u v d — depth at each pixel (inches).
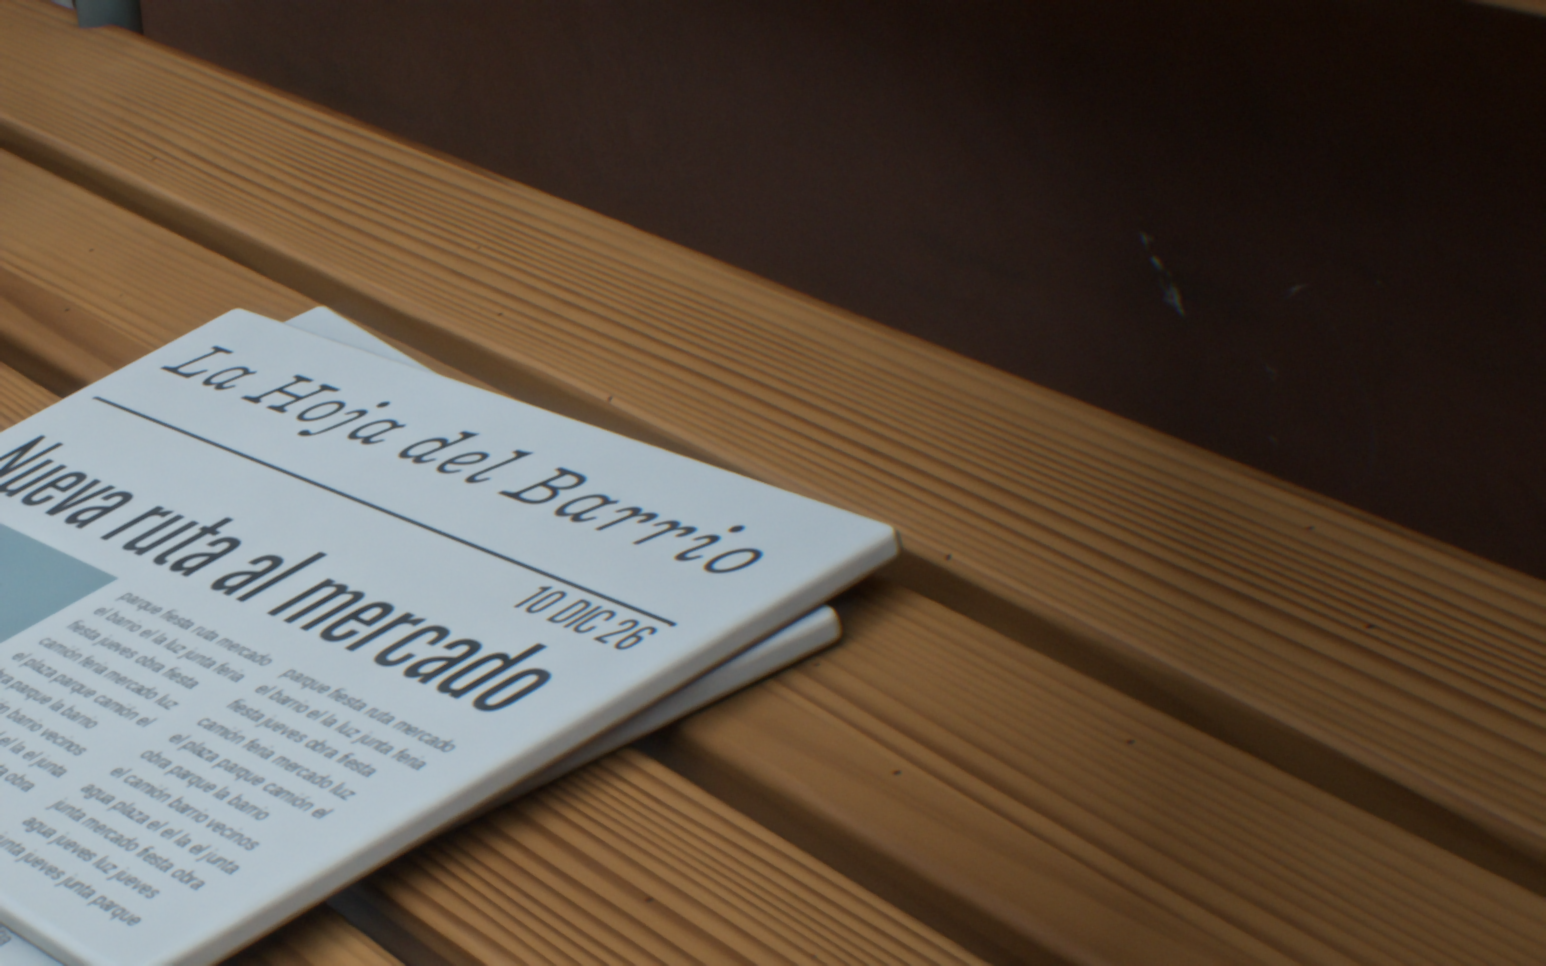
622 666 35.52
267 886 34.06
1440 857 30.46
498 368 44.56
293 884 34.04
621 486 38.70
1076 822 32.44
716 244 53.19
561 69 55.10
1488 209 38.09
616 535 37.81
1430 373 40.09
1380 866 30.60
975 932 32.22
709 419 41.11
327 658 37.44
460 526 39.03
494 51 56.82
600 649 35.93
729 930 32.59
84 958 34.07
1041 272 46.00
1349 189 39.95
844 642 36.22
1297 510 35.72
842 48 47.85
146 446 43.16
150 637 39.01
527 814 35.23
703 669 35.58
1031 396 39.30
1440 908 29.89
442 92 59.10
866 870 33.60
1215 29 40.80
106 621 39.63
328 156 51.44
